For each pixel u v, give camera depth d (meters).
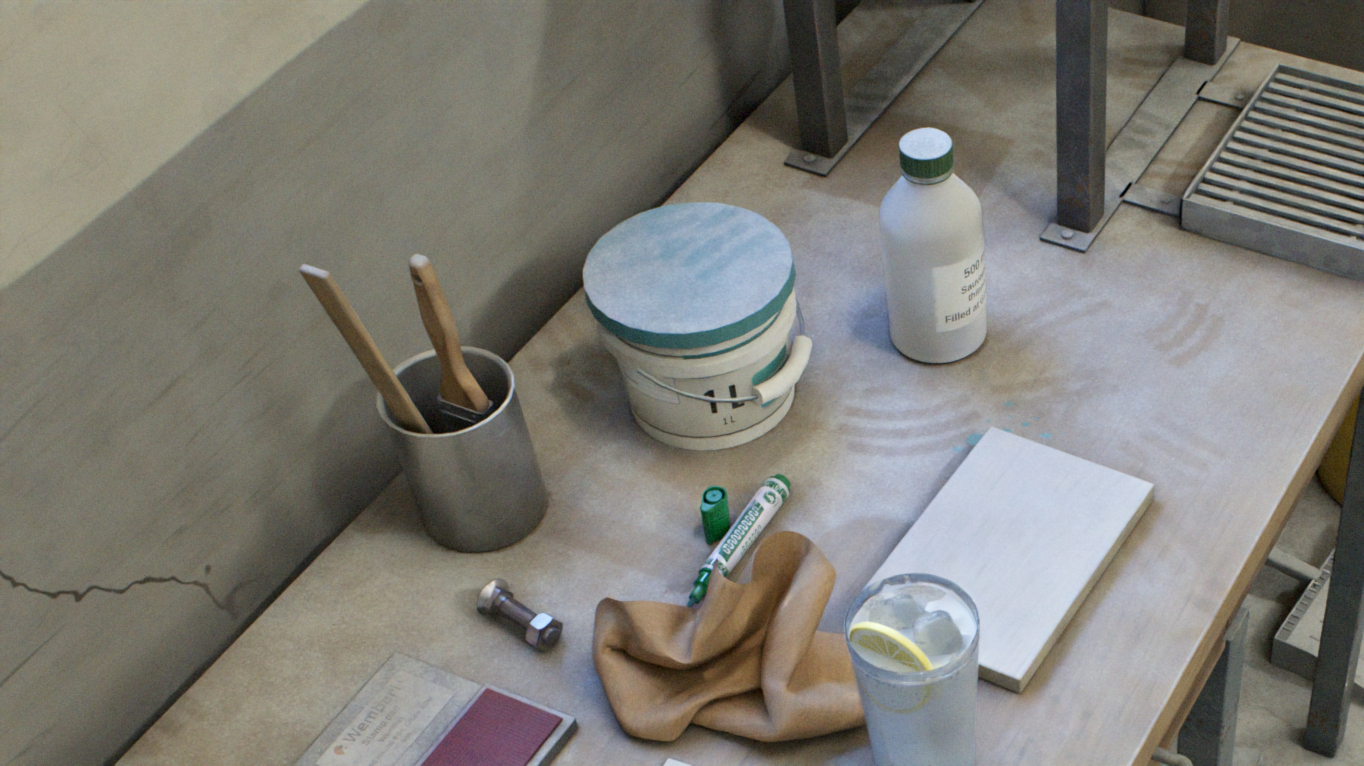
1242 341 1.420
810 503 1.315
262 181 1.153
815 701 1.169
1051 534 1.276
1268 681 2.339
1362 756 2.268
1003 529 1.279
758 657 1.205
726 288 1.275
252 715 1.199
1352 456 1.892
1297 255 1.470
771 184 1.539
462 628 1.244
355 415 1.304
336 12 1.162
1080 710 1.201
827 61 1.492
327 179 1.203
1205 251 1.486
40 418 1.062
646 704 1.185
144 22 1.035
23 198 1.003
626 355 1.282
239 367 1.188
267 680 1.216
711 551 1.287
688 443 1.343
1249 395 1.383
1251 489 1.323
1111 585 1.267
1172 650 1.232
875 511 1.310
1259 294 1.454
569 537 1.295
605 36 1.416
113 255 1.070
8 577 1.079
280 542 1.278
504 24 1.307
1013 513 1.288
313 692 1.210
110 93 1.031
